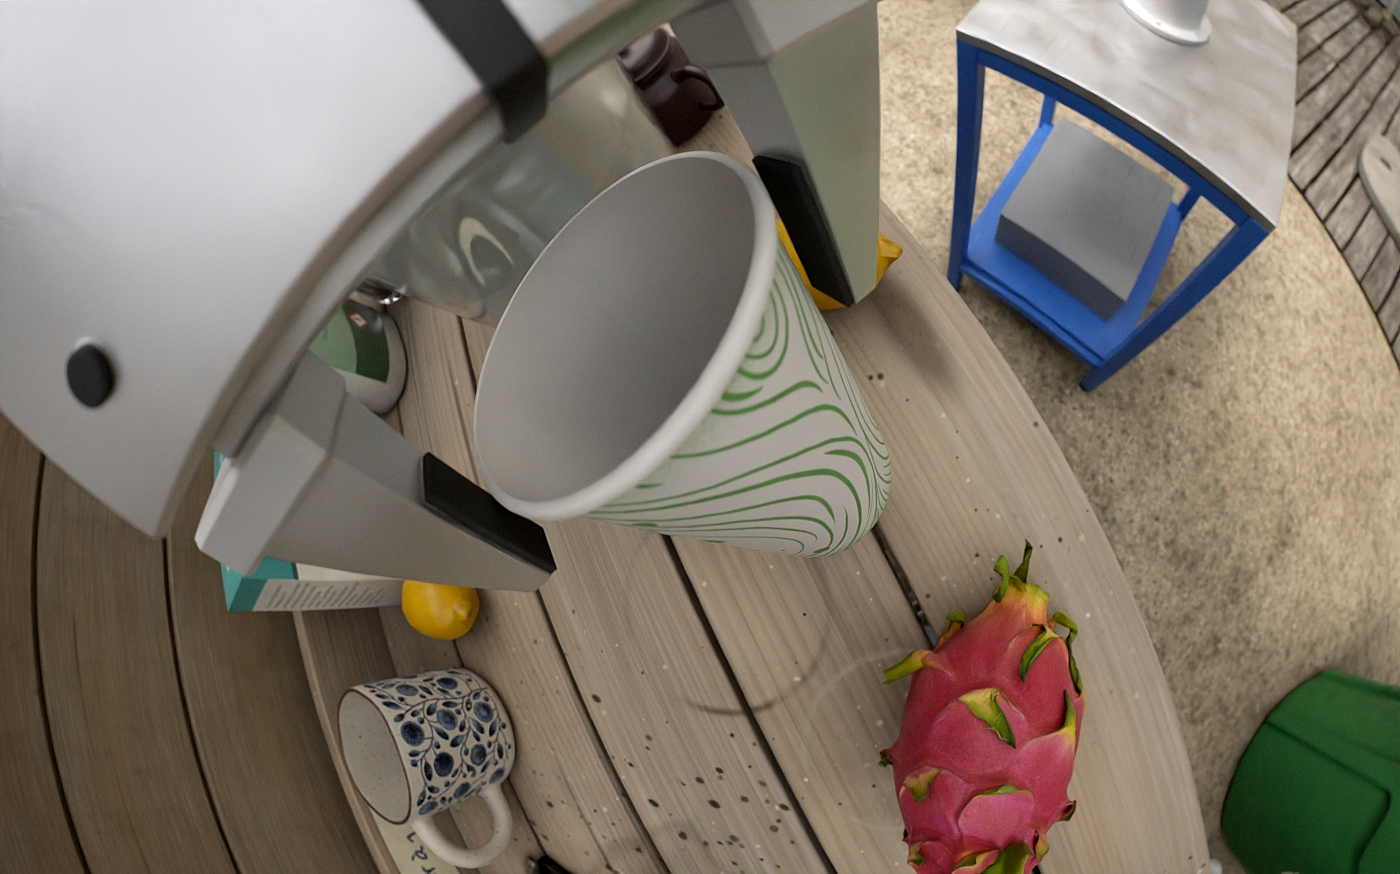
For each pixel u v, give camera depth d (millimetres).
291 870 167
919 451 214
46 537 115
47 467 129
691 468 77
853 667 206
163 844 96
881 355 228
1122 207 631
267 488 51
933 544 204
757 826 204
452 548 77
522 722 270
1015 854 90
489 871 260
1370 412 438
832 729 203
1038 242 703
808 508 113
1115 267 629
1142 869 116
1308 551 511
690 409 66
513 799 264
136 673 149
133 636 160
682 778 225
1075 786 149
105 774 86
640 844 225
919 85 1083
